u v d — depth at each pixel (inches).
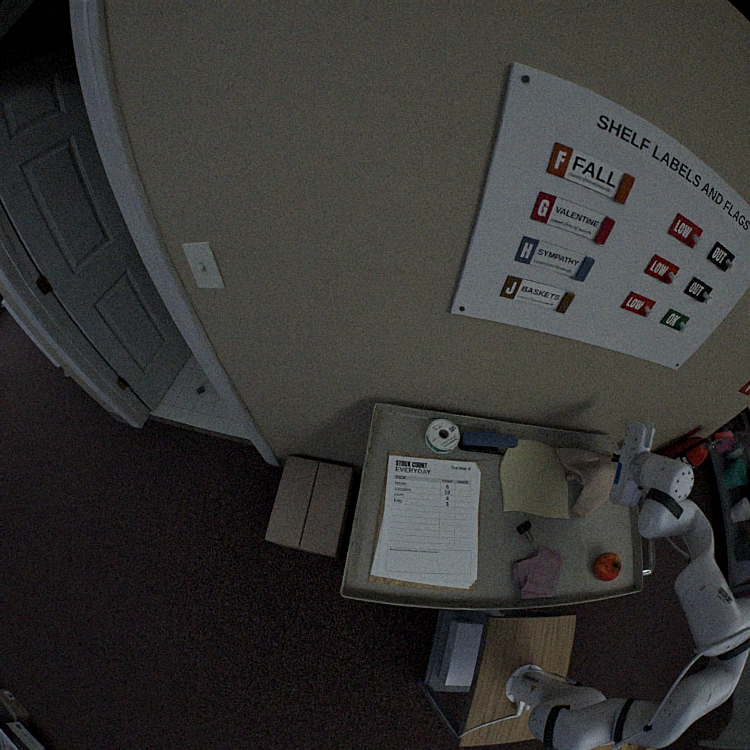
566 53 6.11
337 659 39.32
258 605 44.12
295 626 42.48
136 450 59.35
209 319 26.29
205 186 15.26
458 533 23.61
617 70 5.59
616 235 12.73
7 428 57.09
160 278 21.58
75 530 45.85
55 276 31.15
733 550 34.14
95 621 35.19
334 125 11.94
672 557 44.27
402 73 9.23
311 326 25.18
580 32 4.81
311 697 34.55
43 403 64.12
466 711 18.99
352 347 26.60
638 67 4.80
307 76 9.69
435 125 11.25
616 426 29.43
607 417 28.30
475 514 24.54
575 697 11.63
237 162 13.93
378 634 42.30
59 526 45.27
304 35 7.74
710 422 24.39
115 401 53.03
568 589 20.28
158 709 27.24
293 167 14.16
